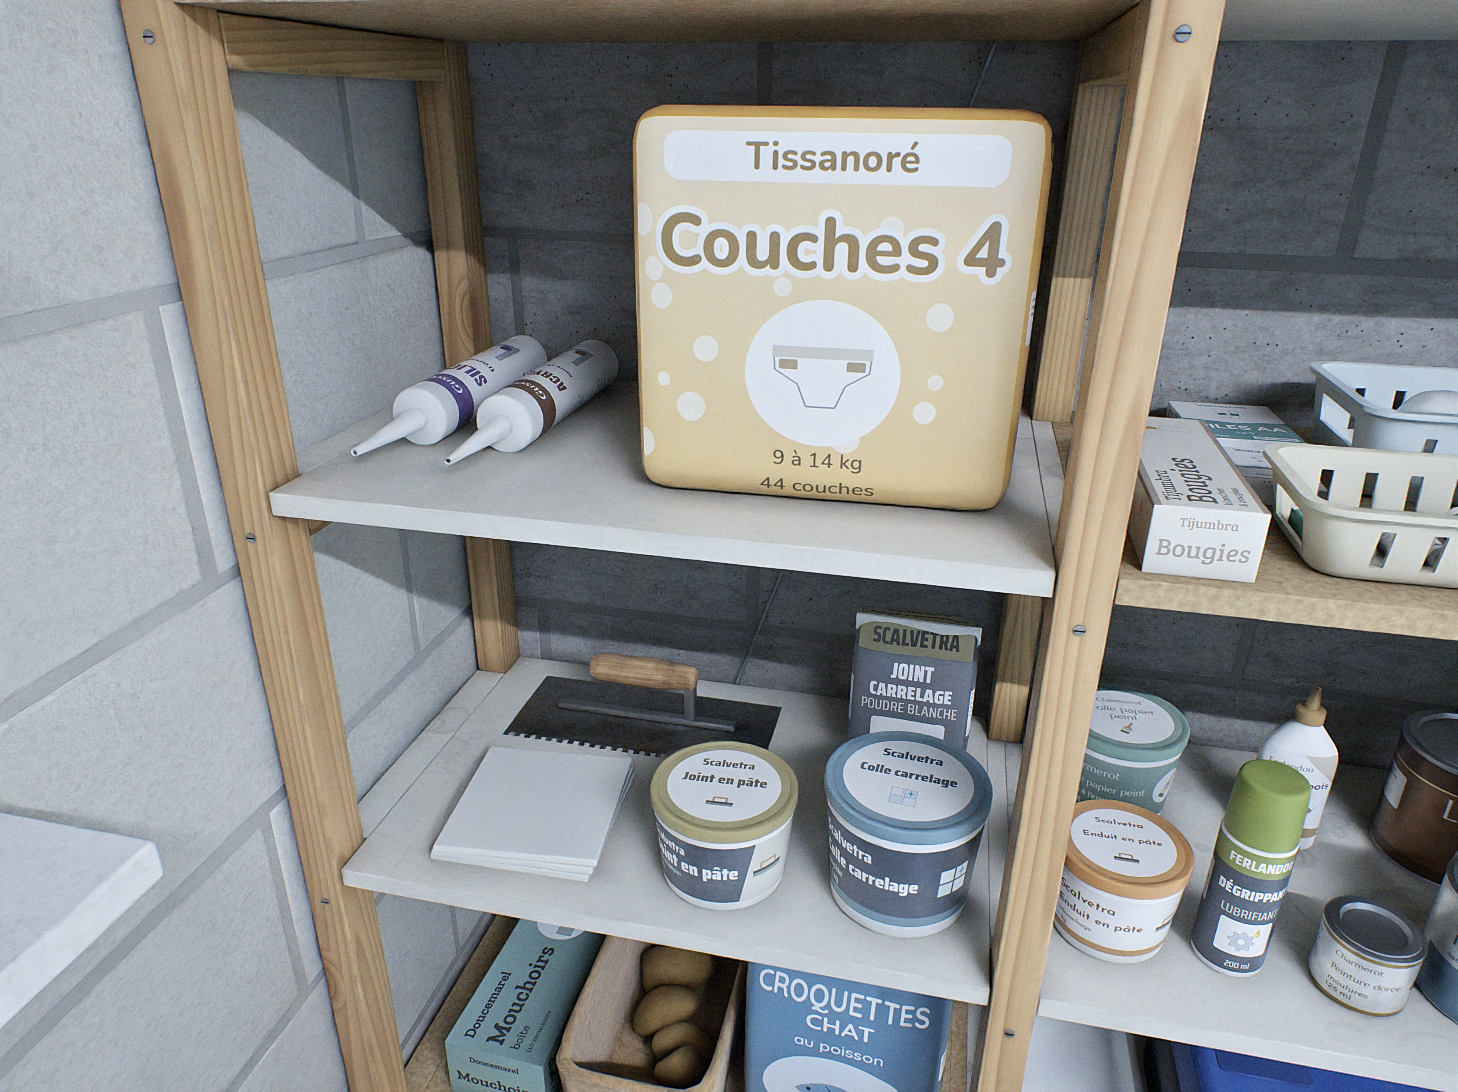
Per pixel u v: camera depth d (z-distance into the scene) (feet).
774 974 3.066
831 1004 3.005
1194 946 2.567
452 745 3.366
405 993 3.585
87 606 2.060
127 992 2.274
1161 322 1.751
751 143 2.009
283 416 2.383
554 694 3.658
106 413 2.058
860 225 2.029
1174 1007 2.412
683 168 2.053
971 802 2.533
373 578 3.101
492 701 3.617
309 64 2.348
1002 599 3.402
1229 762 3.325
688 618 3.721
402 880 2.779
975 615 3.448
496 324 3.418
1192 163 1.644
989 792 2.567
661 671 3.391
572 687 3.703
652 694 3.665
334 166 2.709
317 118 2.618
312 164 2.618
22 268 1.838
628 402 3.098
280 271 2.544
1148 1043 3.535
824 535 2.149
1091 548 1.942
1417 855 2.808
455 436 2.762
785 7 1.874
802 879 2.799
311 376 2.699
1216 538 1.930
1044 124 1.926
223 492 2.412
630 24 2.304
